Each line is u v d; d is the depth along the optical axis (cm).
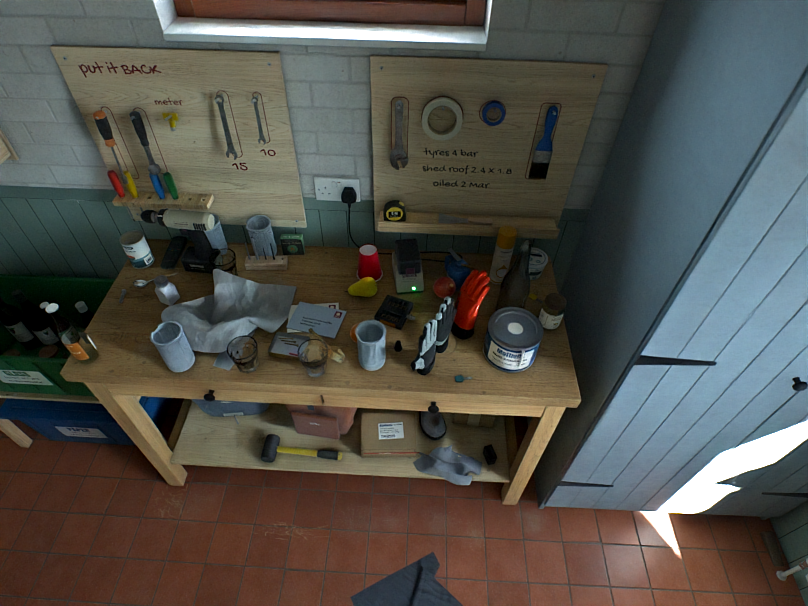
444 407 153.2
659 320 115.0
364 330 143.1
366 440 198.9
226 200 167.5
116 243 186.4
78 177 165.0
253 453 202.3
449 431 210.1
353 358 148.9
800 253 97.5
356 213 170.4
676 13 112.6
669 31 115.5
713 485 179.0
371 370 145.9
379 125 144.6
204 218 155.6
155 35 130.1
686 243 104.5
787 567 194.6
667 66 115.8
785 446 155.2
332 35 128.7
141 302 162.5
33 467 217.2
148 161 157.5
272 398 154.3
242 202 167.8
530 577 191.4
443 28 133.0
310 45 130.2
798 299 106.8
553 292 168.2
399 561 194.6
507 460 201.9
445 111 140.5
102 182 166.1
